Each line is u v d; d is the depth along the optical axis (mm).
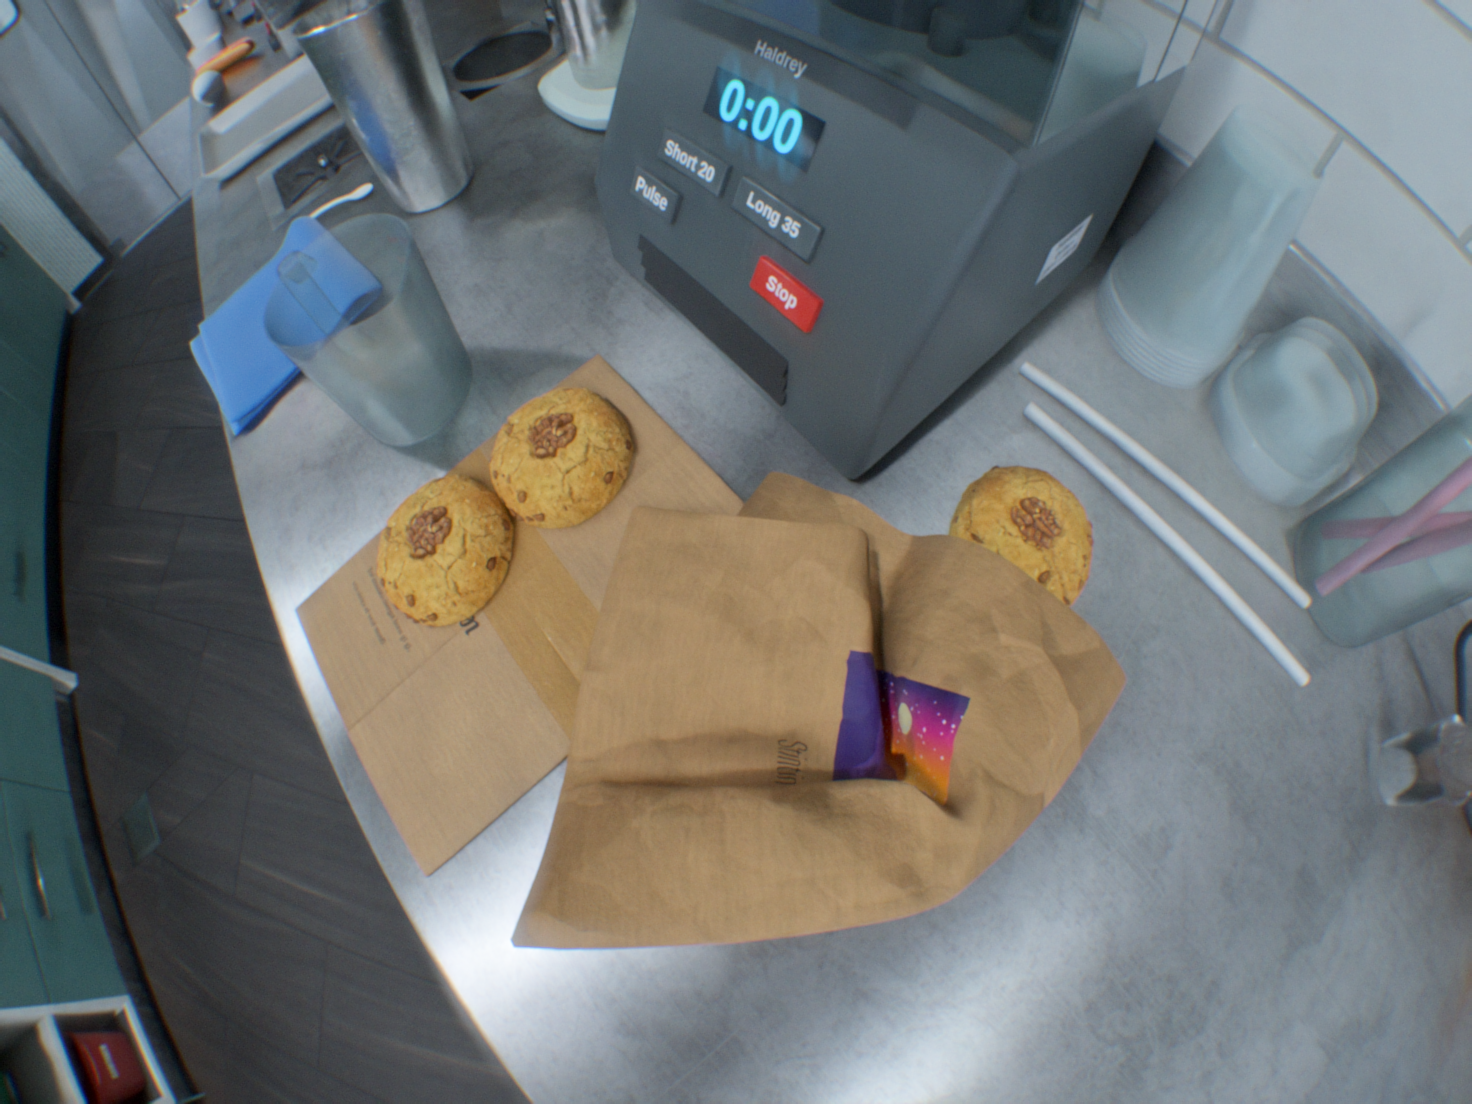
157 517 1393
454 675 272
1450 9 101
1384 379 247
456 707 265
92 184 1751
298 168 526
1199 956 196
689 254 285
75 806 970
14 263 1465
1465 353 192
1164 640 263
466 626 282
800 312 245
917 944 217
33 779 835
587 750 256
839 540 261
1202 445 309
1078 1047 188
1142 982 196
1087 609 273
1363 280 241
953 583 249
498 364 356
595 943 171
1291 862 206
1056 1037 192
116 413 1609
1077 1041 189
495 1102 813
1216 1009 182
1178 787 232
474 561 274
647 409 329
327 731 265
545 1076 198
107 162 1755
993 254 204
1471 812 178
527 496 289
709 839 192
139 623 1248
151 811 1031
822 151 215
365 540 310
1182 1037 180
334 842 1028
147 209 2086
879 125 194
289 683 1175
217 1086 752
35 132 1338
